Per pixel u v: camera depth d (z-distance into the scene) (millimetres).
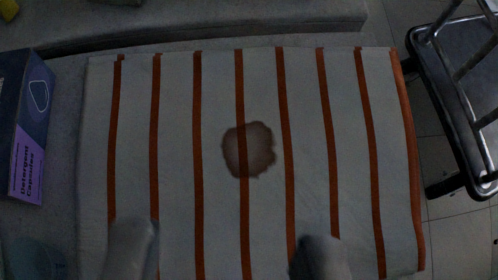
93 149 450
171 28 512
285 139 462
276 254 426
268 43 498
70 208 433
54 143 453
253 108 471
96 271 412
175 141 457
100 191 437
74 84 475
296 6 515
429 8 1685
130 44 537
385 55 496
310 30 551
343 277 96
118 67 479
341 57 492
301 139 463
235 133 462
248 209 439
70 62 483
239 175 449
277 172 451
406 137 467
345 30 556
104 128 457
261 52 490
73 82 476
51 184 439
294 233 433
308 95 477
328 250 102
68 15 504
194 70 480
